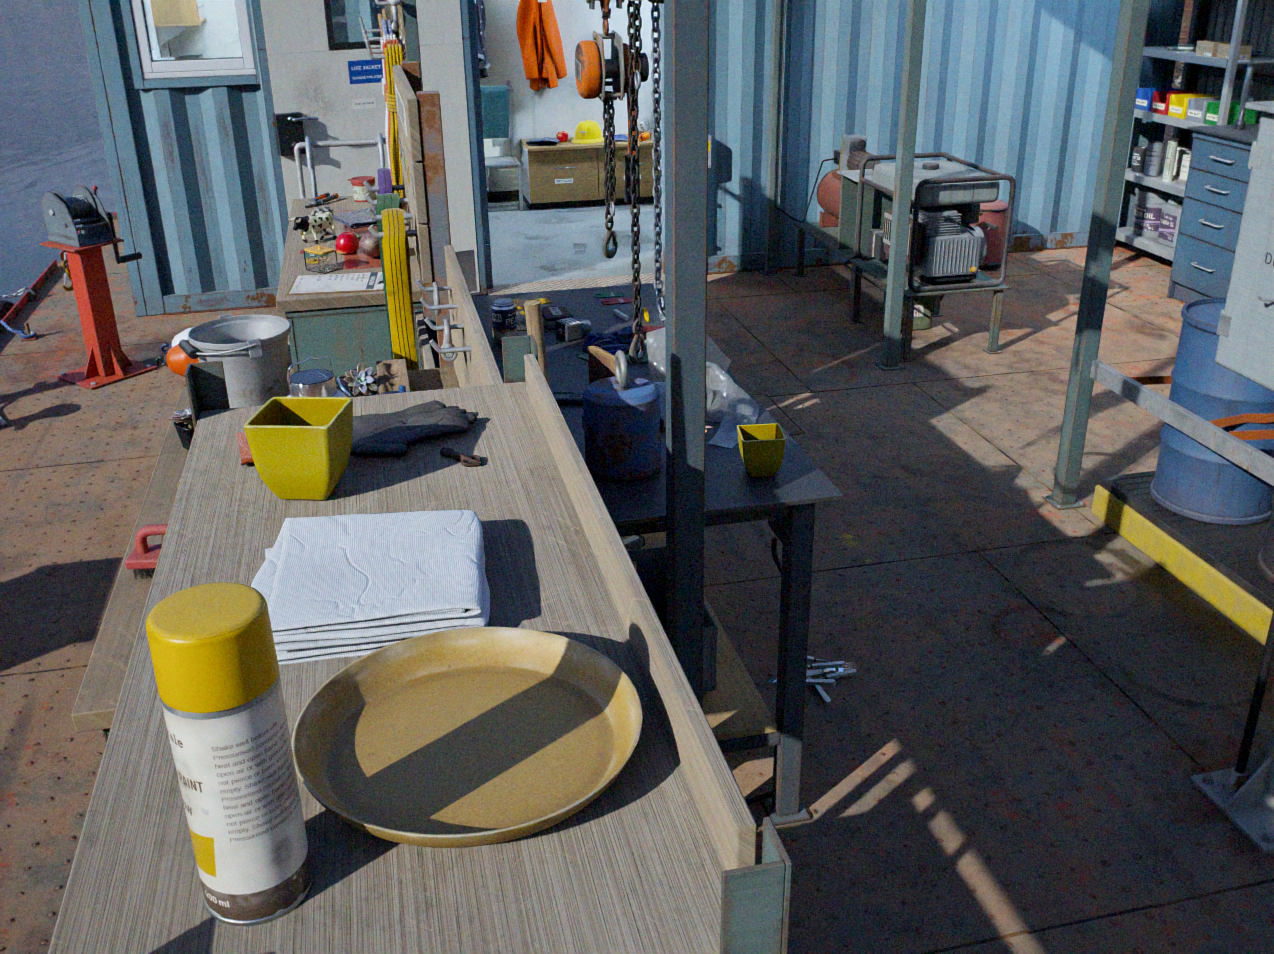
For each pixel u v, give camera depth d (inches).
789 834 104.35
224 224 246.68
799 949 92.50
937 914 95.66
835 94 264.72
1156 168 273.03
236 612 25.23
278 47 221.68
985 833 104.13
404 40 150.03
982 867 100.35
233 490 49.20
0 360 224.51
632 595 37.25
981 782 110.38
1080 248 293.44
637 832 30.26
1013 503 163.81
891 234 206.13
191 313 251.00
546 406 52.36
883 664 128.34
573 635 38.78
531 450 52.66
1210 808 106.63
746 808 28.10
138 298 247.64
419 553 41.08
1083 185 288.04
